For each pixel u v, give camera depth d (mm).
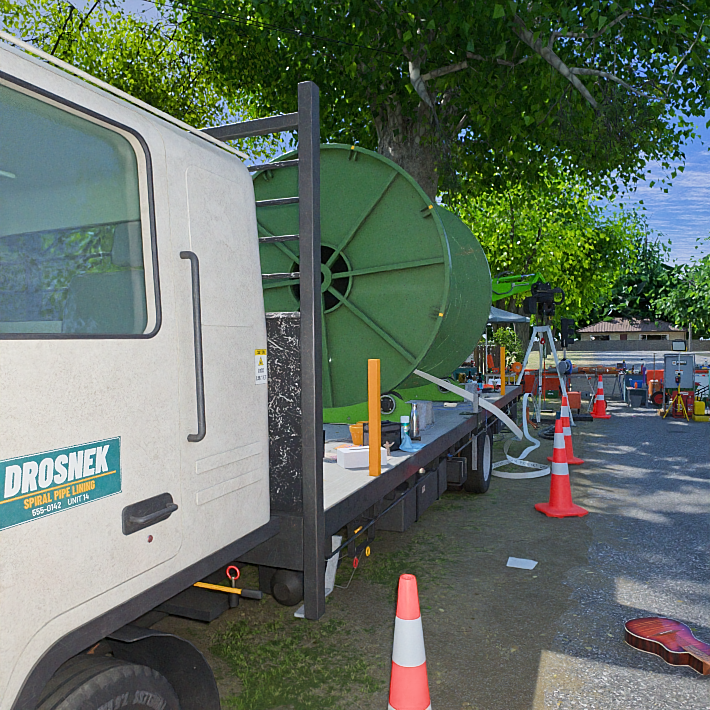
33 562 1322
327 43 16058
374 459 3231
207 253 1967
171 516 1772
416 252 5023
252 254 2237
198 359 1821
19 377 1295
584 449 9189
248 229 2223
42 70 1411
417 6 9517
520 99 13795
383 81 13065
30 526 1317
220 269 2031
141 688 1752
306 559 2469
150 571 1683
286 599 3304
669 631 3229
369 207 5108
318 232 2462
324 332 5297
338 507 2654
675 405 12603
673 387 12996
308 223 2422
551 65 8955
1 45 1324
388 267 5061
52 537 1372
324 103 16388
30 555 1315
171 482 1773
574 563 4518
